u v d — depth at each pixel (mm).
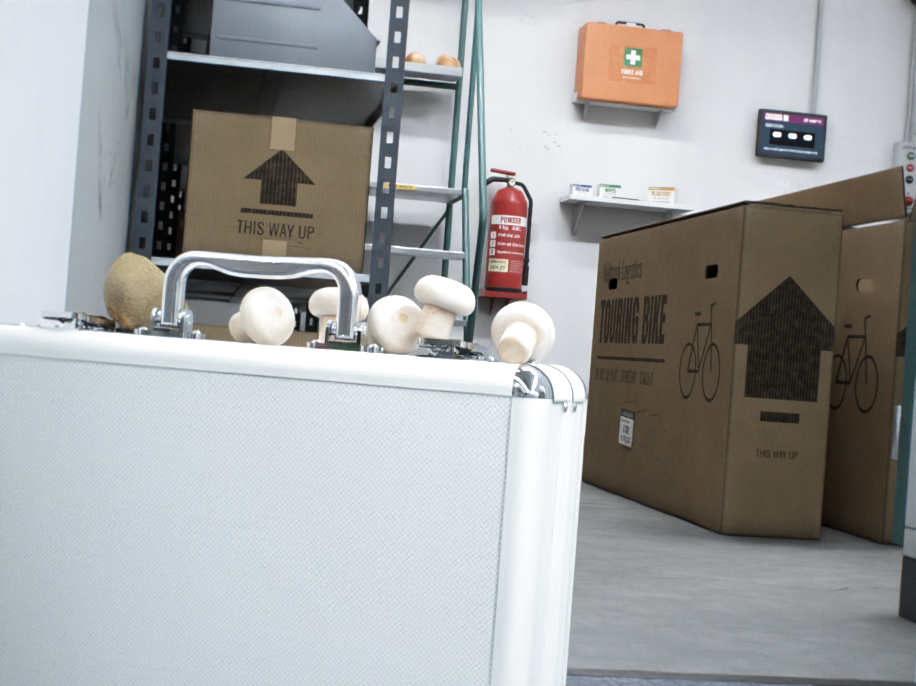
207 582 973
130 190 3181
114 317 1052
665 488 4336
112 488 998
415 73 6467
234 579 967
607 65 6669
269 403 964
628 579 2924
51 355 1015
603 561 3164
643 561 3213
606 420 5019
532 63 6761
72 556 1005
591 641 2239
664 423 4395
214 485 974
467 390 922
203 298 6164
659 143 6859
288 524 957
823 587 3019
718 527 3876
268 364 964
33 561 1014
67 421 1010
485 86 6725
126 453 995
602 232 6814
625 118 6832
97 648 997
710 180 6899
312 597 950
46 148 1580
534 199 6762
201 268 3200
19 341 1023
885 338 3993
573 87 6792
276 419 962
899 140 7051
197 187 3241
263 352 969
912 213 3925
